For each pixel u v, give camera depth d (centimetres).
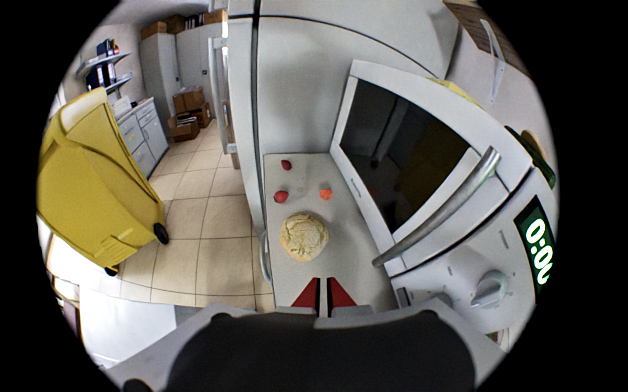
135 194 71.7
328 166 38.2
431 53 19.4
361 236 25.8
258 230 74.8
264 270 27.6
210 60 21.5
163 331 11.0
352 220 28.0
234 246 108.6
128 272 68.3
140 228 68.2
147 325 10.3
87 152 21.6
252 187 50.9
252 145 38.7
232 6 11.7
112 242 50.2
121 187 54.0
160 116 175.5
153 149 144.8
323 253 23.2
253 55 22.3
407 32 16.5
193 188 140.7
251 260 103.5
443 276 10.1
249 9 13.2
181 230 108.5
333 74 27.3
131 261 75.6
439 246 11.4
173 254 93.3
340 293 6.1
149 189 96.1
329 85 29.4
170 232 104.8
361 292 19.2
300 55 23.2
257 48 20.8
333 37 20.3
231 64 21.9
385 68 15.1
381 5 12.1
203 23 116.7
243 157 41.0
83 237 27.3
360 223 27.7
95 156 28.7
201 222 117.2
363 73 20.2
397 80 13.9
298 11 15.2
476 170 5.3
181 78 177.9
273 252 22.5
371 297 18.6
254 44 20.4
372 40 20.3
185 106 191.1
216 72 24.4
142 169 125.0
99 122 28.6
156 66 109.6
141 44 64.5
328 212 28.7
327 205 29.8
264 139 38.0
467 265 7.5
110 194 41.4
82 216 25.9
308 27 18.3
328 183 34.0
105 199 40.1
